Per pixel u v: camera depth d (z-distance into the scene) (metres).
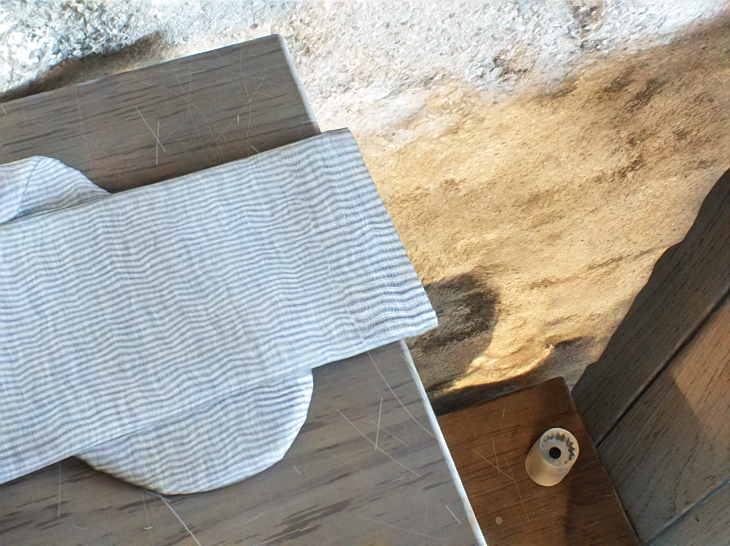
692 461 1.030
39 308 0.380
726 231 0.865
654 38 0.569
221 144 0.417
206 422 0.372
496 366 0.972
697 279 0.924
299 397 0.378
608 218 0.765
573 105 0.605
